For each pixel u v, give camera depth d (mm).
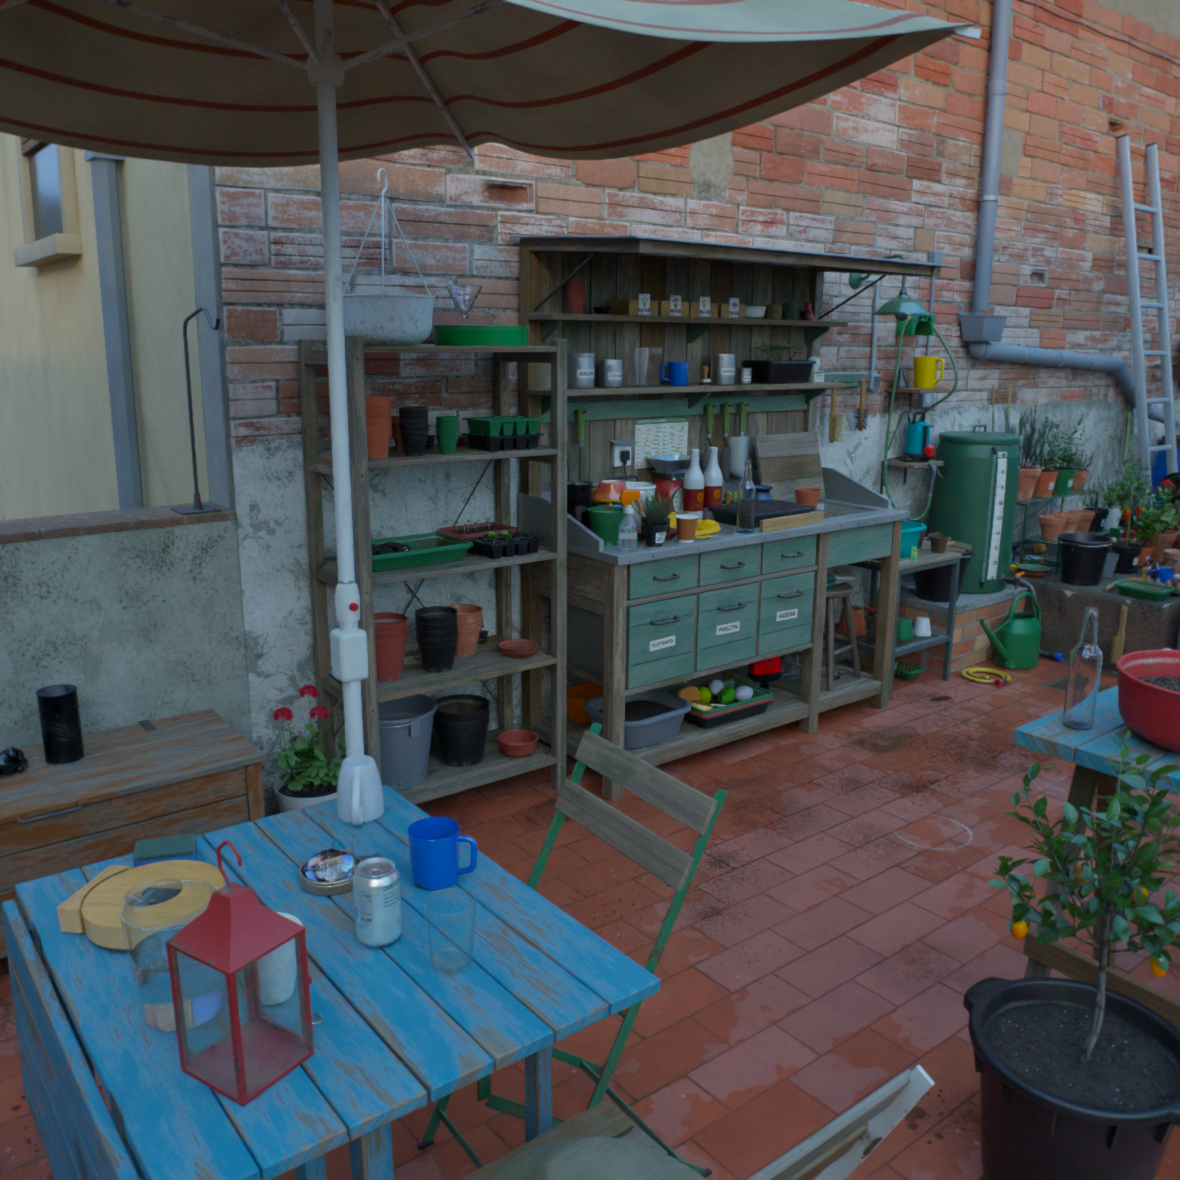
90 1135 1182
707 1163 2013
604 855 3244
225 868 1678
